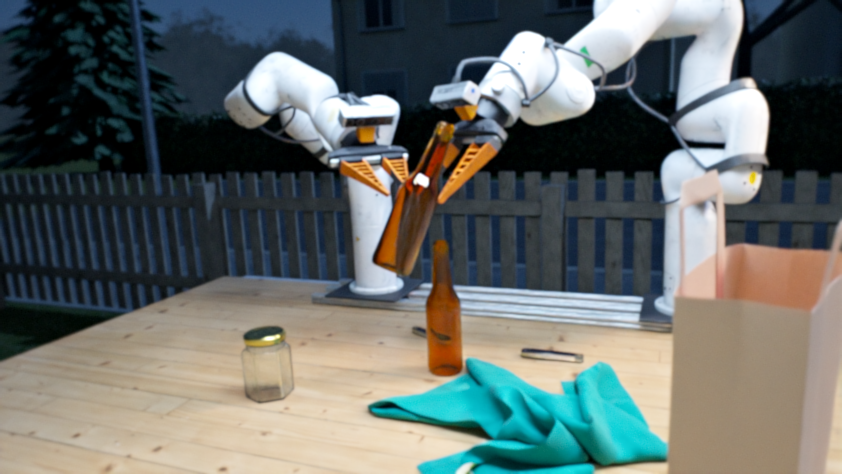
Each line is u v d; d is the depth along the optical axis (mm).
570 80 952
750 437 493
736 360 494
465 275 3197
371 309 1423
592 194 2883
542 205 2852
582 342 1171
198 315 1434
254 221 3625
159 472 798
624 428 815
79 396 1032
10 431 923
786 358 469
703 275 611
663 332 1204
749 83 1099
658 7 1033
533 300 1371
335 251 3460
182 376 1095
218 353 1195
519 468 762
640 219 2825
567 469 731
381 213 1432
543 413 785
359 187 1410
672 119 1197
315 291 1588
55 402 1013
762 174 2609
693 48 1150
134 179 3906
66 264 4287
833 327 547
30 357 1217
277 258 3615
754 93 1090
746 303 485
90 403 1004
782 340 469
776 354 473
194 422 926
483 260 3145
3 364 1187
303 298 1532
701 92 1145
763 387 483
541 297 1422
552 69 949
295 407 960
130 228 4005
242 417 935
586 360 1088
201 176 3706
